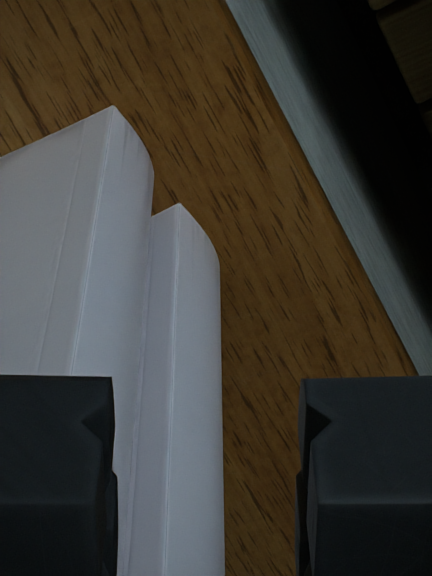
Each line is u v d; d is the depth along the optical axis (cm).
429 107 74.3
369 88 100.9
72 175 35.1
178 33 37.2
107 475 9.7
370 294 41.8
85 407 9.3
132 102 38.2
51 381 9.6
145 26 37.1
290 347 42.0
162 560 26.2
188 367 32.8
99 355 27.9
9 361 28.0
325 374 42.5
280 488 44.5
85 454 8.9
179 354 32.8
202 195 39.5
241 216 39.9
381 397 9.5
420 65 72.6
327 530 8.5
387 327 42.3
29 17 37.0
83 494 8.5
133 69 37.7
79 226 32.1
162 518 27.3
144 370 32.6
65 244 31.6
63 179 35.2
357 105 83.8
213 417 32.6
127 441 27.3
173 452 29.3
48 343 27.8
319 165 53.7
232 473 44.2
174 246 37.4
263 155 39.0
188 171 39.2
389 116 109.5
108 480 9.7
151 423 30.4
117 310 30.1
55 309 29.0
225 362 42.2
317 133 57.6
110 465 9.7
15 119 38.4
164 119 38.4
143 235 34.8
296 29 67.9
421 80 73.0
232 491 44.6
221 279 40.9
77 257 30.7
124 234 33.1
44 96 38.1
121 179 35.2
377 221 65.7
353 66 94.8
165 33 37.2
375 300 42.3
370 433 9.1
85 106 38.2
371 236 60.5
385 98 118.4
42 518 8.5
